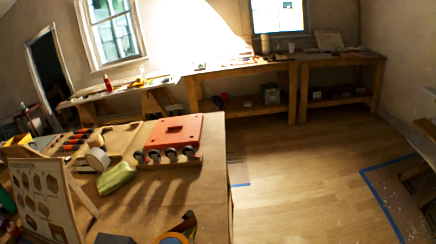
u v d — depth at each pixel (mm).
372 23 1923
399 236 818
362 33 2223
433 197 846
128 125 1185
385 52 1829
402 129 1700
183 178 707
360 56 1913
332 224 1150
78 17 2233
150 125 1134
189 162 754
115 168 765
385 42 1776
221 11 2288
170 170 757
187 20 2353
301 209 1342
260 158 1963
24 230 447
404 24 1327
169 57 2607
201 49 2549
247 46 2362
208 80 2770
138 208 598
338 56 1970
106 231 514
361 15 2107
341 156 1733
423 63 1197
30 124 2786
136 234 505
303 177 1624
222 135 923
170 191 656
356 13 2136
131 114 2725
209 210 564
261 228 1276
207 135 944
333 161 1704
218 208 566
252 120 2661
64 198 434
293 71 2042
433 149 957
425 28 1011
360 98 2202
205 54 2583
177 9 2277
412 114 1507
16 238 405
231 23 2365
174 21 2358
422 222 782
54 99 6539
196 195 626
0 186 493
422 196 972
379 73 1967
